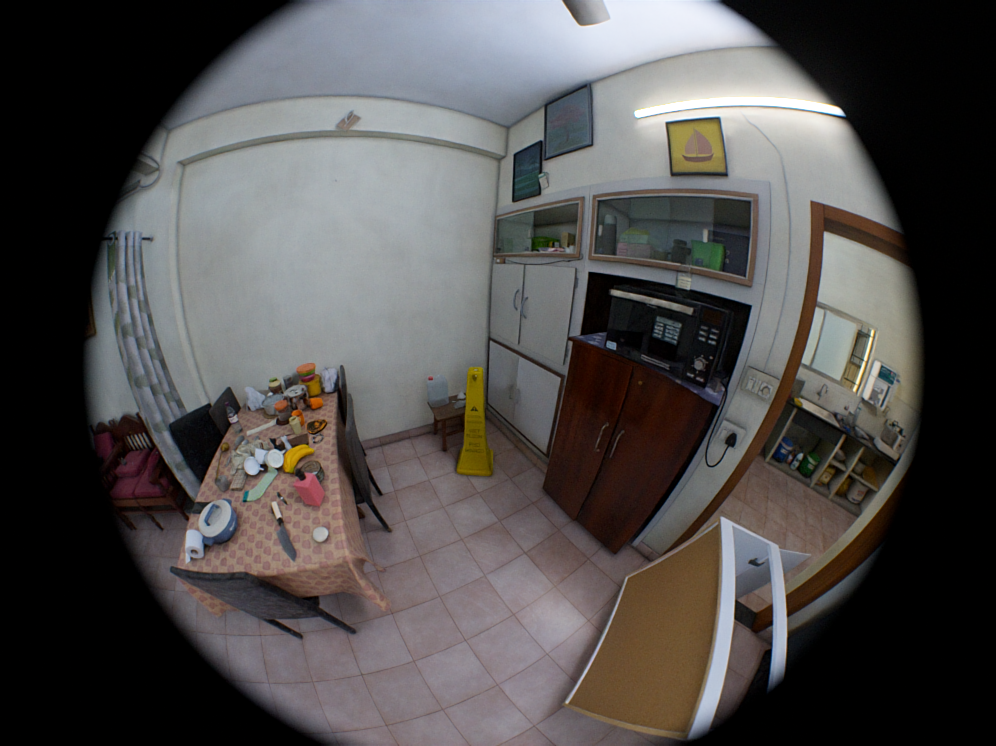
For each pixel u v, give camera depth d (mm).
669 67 395
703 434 1167
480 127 1386
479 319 2241
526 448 2104
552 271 1497
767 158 325
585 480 1311
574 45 481
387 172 1294
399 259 1634
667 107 534
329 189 1116
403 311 1808
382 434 2057
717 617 242
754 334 617
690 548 621
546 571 1111
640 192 866
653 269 954
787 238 399
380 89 793
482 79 847
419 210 1561
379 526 1289
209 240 677
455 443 2233
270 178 808
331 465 905
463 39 478
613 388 1078
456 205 1701
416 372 2062
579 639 679
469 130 1358
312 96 606
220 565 249
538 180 1389
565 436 1433
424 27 350
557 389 1664
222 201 633
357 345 1678
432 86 877
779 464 1504
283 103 509
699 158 564
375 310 1672
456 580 1029
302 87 479
